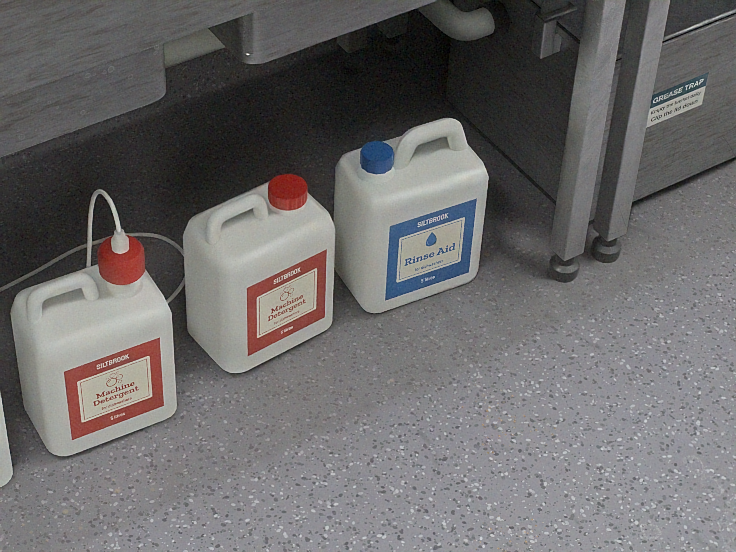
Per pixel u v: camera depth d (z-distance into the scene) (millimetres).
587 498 2299
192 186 2711
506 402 2415
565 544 2244
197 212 2668
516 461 2340
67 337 2179
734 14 2522
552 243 2561
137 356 2245
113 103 1893
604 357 2483
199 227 2330
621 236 2665
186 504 2267
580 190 2464
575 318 2536
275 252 2316
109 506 2260
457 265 2530
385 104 2873
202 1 1802
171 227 2642
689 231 2679
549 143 2638
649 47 2350
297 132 2813
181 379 2423
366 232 2419
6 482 2264
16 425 2352
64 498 2267
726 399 2434
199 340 2448
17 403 2380
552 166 2654
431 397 2416
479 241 2523
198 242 2324
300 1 1957
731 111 2688
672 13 2497
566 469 2333
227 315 2343
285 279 2355
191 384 2417
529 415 2399
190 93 2858
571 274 2579
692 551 2244
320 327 2471
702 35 2502
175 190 2703
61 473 2296
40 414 2273
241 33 1956
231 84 2892
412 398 2413
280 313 2392
